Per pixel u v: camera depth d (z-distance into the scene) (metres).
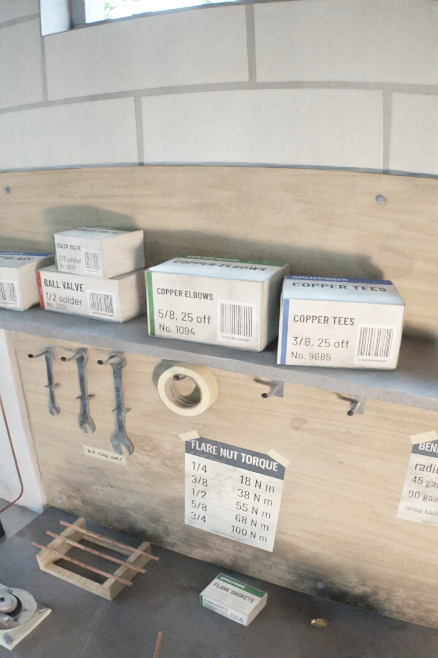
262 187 0.778
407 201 0.682
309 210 0.760
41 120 0.930
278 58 0.684
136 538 1.343
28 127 0.952
